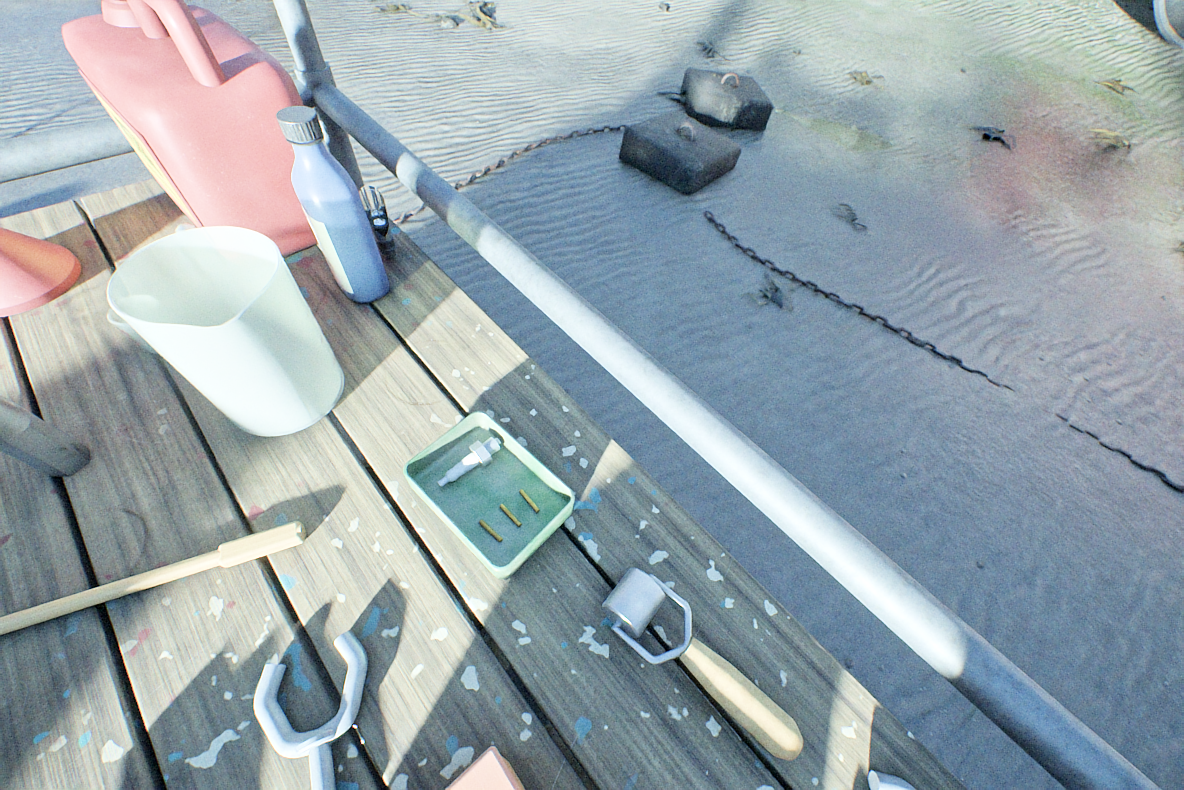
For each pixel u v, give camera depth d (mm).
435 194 598
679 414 437
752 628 376
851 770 328
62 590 347
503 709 330
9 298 478
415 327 526
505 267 543
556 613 369
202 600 351
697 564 401
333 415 703
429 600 366
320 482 413
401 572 376
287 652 337
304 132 402
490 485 421
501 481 424
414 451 438
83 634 332
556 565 390
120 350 473
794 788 320
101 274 529
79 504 383
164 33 465
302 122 396
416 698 329
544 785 308
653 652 359
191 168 448
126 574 357
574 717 331
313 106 751
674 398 441
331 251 477
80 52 446
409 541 390
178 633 338
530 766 313
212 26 493
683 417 436
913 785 326
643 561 399
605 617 370
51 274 498
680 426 439
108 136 616
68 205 590
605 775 314
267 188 502
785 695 351
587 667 349
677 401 439
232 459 417
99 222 577
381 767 306
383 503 407
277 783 297
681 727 333
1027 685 324
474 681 338
